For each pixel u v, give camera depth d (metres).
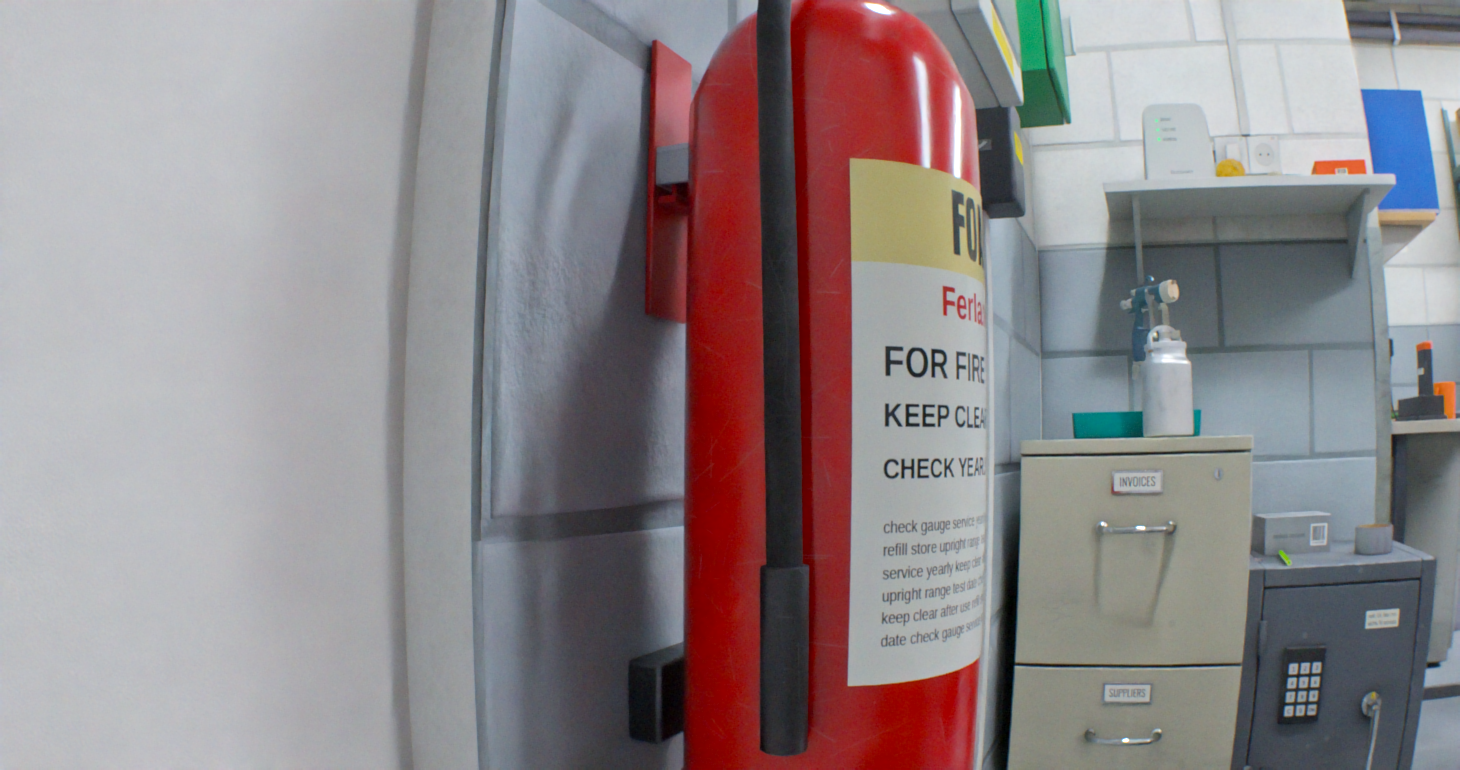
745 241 0.389
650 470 0.474
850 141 0.376
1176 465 1.336
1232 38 1.801
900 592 0.366
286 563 0.318
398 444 0.378
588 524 0.425
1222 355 1.811
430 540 0.370
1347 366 1.666
